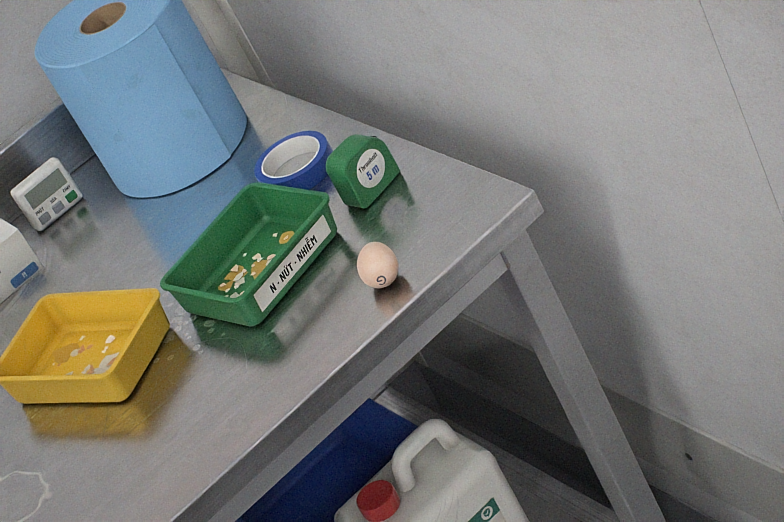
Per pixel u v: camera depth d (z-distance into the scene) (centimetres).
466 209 214.1
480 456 236.1
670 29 187.0
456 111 237.0
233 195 235.7
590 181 222.2
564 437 285.1
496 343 278.1
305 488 281.0
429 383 314.8
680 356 235.6
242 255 224.3
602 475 237.4
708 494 258.1
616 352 249.5
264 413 201.6
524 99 220.8
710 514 262.3
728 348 224.1
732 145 192.8
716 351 227.1
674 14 184.6
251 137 244.2
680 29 185.6
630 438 263.7
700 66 187.4
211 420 204.3
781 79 178.2
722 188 200.1
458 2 217.0
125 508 199.1
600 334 249.5
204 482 197.1
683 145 200.3
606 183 219.4
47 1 257.4
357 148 219.5
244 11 267.6
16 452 214.1
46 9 257.7
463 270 208.9
